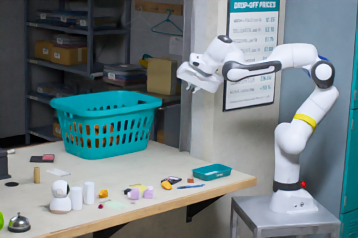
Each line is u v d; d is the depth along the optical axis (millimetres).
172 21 5997
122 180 3176
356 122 3484
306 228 3078
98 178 3192
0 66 6819
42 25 6662
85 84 5832
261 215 3153
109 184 3115
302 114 3110
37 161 3397
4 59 6835
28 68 6989
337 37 3449
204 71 3186
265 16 3552
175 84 5456
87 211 2780
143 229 3271
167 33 5947
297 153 3073
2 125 6958
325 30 3496
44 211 2761
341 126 3500
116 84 5738
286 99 3737
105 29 6360
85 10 6887
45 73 7187
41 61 6782
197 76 3237
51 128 7181
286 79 3719
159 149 3700
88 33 6125
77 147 3492
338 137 3522
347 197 3560
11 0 6762
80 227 2626
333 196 3590
